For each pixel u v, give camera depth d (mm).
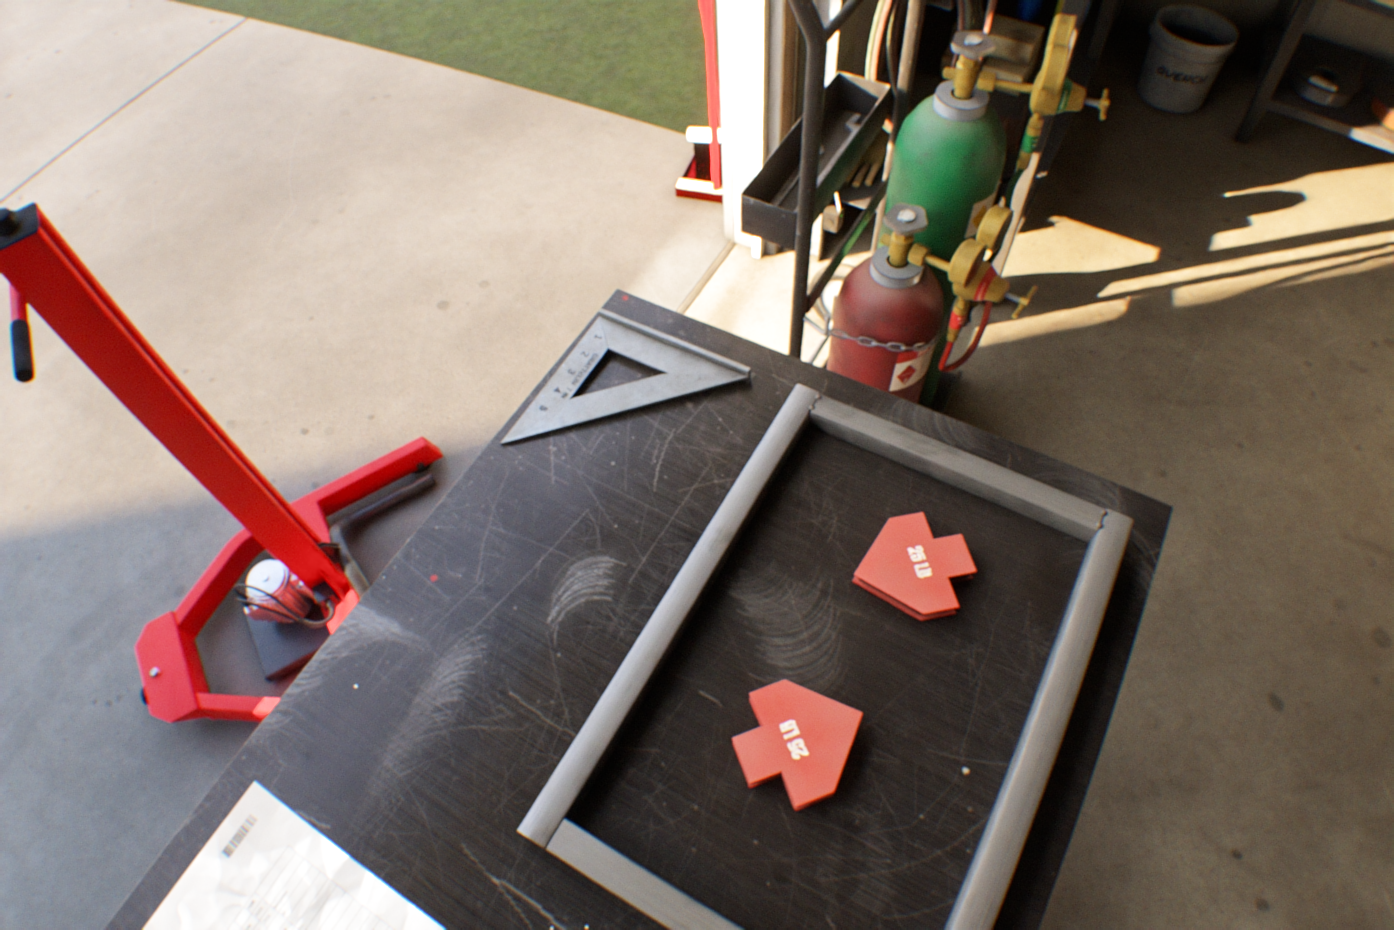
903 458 751
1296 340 1875
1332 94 2099
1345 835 1270
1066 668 620
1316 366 1828
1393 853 1240
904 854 578
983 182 1272
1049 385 1850
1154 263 2042
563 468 786
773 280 2094
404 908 578
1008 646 659
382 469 1749
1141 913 1246
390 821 614
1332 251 2033
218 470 1222
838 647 669
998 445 767
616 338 859
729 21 1683
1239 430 1746
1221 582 1554
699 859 587
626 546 734
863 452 773
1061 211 2169
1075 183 2230
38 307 898
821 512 740
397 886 587
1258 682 1438
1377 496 1626
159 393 1073
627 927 564
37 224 844
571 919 569
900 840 584
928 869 571
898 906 559
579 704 657
